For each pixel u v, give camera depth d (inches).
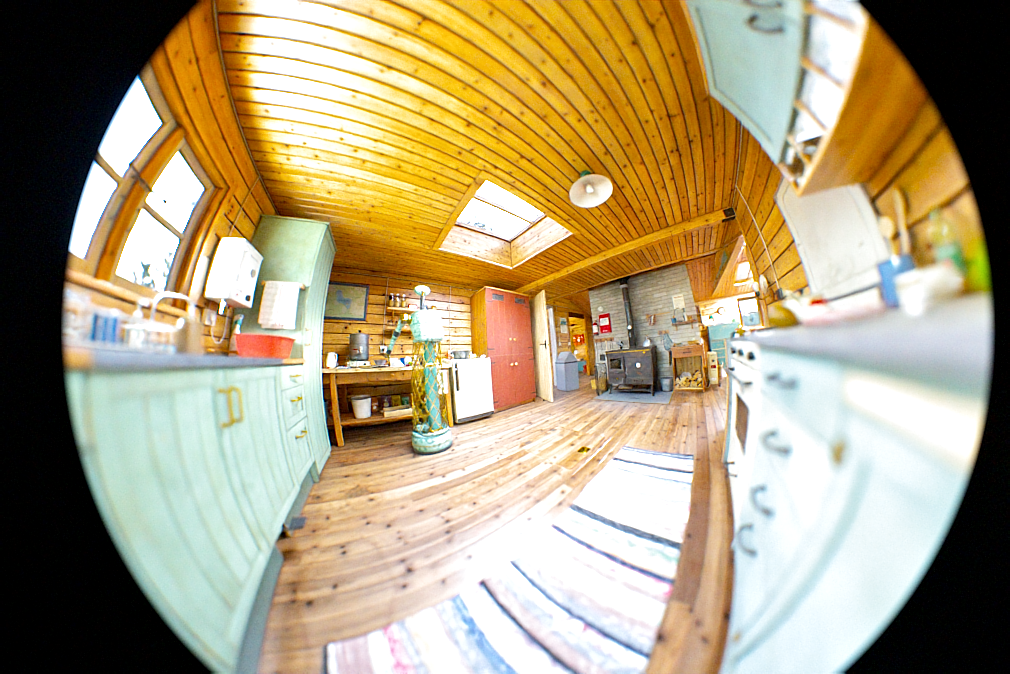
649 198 48.87
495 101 22.22
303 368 29.69
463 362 88.05
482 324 108.11
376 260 73.40
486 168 39.19
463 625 6.93
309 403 30.94
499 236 97.35
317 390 37.49
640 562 13.95
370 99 14.73
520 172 41.62
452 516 27.13
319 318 41.17
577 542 20.47
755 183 22.76
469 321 120.58
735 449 20.70
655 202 50.26
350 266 71.76
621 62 13.07
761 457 10.18
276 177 17.50
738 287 114.54
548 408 104.90
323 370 46.34
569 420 82.46
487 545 20.79
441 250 75.80
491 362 102.71
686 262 110.24
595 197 44.86
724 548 10.01
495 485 38.80
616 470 39.59
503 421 87.55
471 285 124.11
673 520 19.43
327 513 17.89
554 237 78.57
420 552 17.18
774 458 7.62
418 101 18.73
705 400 70.78
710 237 65.43
